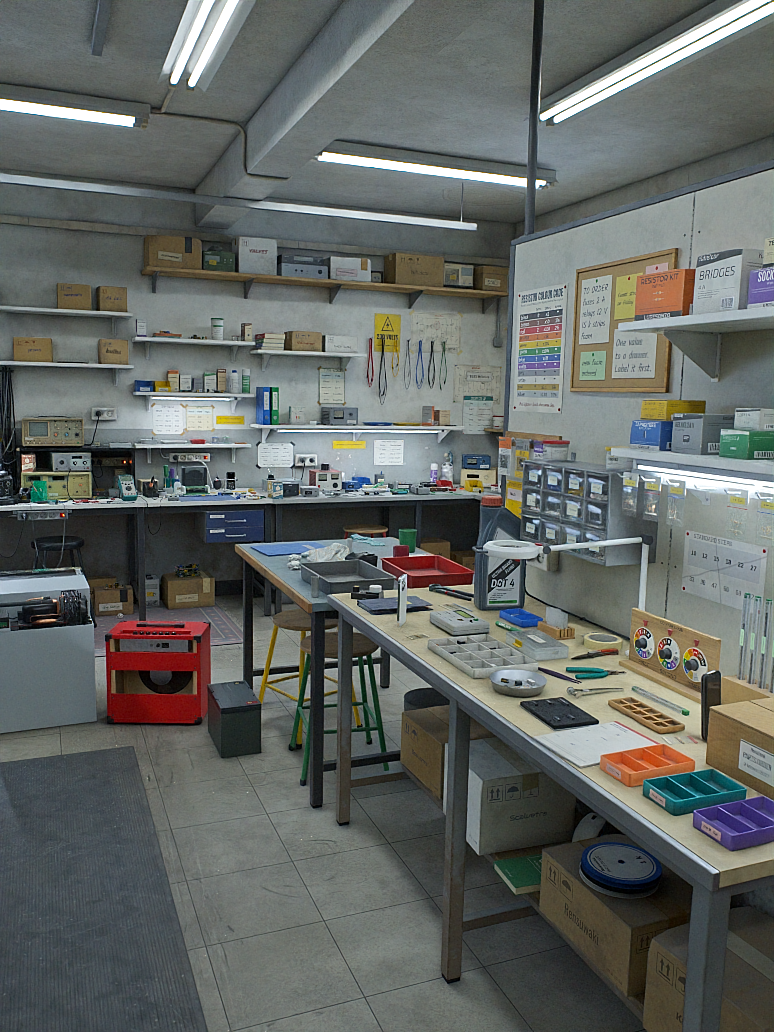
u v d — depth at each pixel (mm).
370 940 2334
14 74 3712
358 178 5377
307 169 5187
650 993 1705
